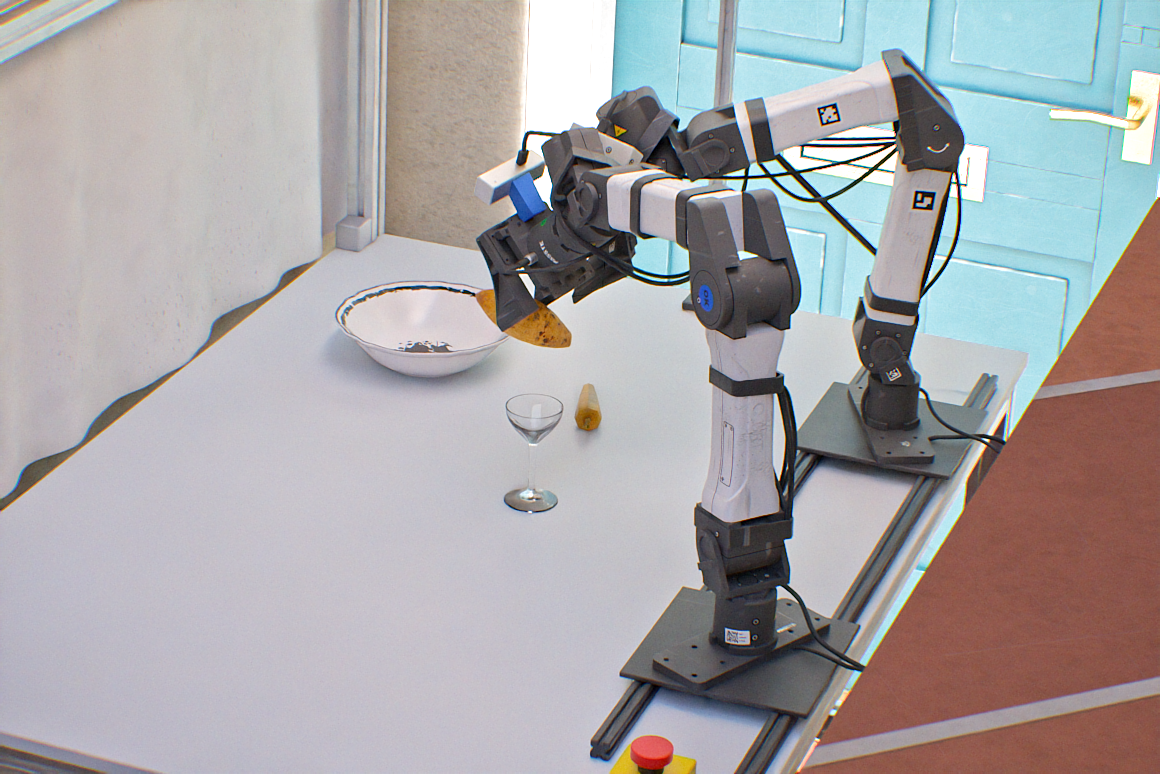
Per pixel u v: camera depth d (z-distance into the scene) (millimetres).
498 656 2890
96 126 3215
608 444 3352
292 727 2748
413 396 3449
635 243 3183
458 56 3955
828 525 3187
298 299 3705
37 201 3113
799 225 4138
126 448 3285
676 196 2775
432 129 4015
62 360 3223
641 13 4087
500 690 2829
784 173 3249
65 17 2980
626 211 2873
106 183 3261
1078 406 838
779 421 3431
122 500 3166
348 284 3758
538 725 2772
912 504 3206
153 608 2947
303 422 3369
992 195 3992
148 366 3435
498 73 3942
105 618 2923
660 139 3174
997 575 739
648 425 3404
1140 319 901
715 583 2817
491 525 3151
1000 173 3975
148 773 2669
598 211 2915
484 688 2831
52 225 3144
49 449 3255
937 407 3424
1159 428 826
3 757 2755
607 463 3306
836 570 3091
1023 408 4109
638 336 3644
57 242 3159
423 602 2985
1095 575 742
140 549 3063
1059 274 4014
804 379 3546
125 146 3279
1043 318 4043
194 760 2685
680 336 3650
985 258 4048
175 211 3411
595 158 2969
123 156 3281
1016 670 695
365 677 2840
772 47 4046
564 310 3711
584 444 3349
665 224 2816
